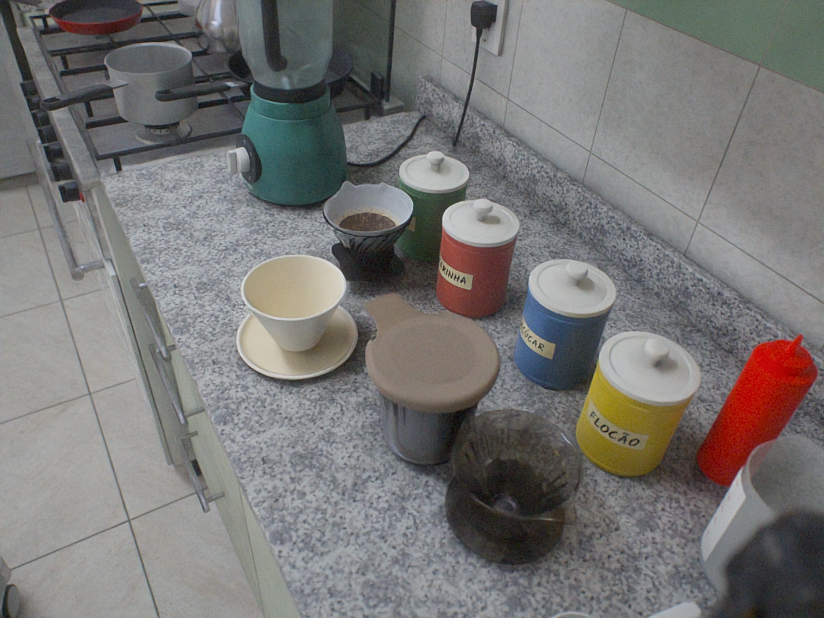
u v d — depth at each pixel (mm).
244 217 1015
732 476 677
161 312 858
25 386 1881
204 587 1476
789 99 701
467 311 860
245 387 759
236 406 738
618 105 903
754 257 793
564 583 603
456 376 614
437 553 619
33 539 1540
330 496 658
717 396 786
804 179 713
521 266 958
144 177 1087
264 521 634
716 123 783
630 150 908
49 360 1960
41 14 1731
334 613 572
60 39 1562
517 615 579
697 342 855
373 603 581
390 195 896
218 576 1496
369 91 1368
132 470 1693
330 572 600
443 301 874
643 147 887
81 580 1474
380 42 1410
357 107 1288
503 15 1039
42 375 1915
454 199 894
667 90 828
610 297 722
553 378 768
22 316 2094
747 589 235
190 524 1589
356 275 877
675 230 883
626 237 936
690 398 624
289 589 595
